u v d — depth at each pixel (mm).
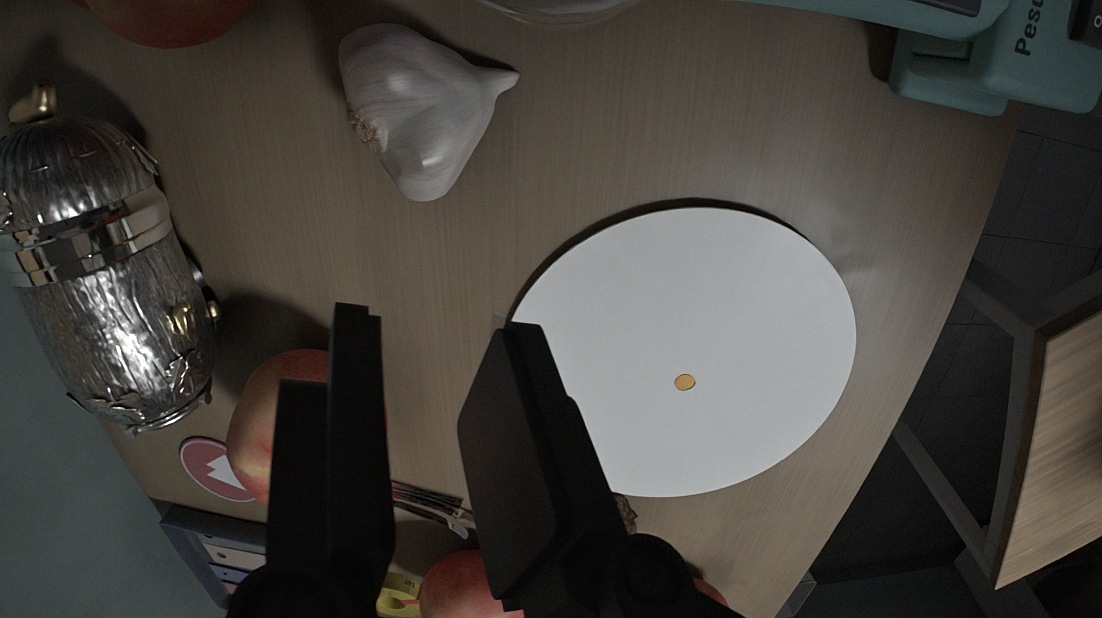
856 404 291
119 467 323
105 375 174
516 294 249
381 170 217
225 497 335
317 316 255
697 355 260
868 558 1955
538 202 226
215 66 188
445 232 232
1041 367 285
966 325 1310
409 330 260
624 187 222
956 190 220
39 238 145
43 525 245
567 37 190
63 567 255
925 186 219
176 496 344
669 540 357
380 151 174
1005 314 313
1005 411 1510
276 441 57
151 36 130
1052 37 122
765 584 401
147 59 183
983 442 1589
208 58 186
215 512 352
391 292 248
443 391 281
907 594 1830
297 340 263
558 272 239
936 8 124
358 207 225
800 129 208
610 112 205
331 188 220
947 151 210
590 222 231
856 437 306
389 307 253
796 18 183
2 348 225
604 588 56
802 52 190
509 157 215
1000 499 406
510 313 255
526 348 78
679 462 301
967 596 1777
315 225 229
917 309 256
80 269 157
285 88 196
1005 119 199
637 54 193
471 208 227
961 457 1625
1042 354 280
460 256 239
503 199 225
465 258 239
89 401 175
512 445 72
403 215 228
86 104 191
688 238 228
